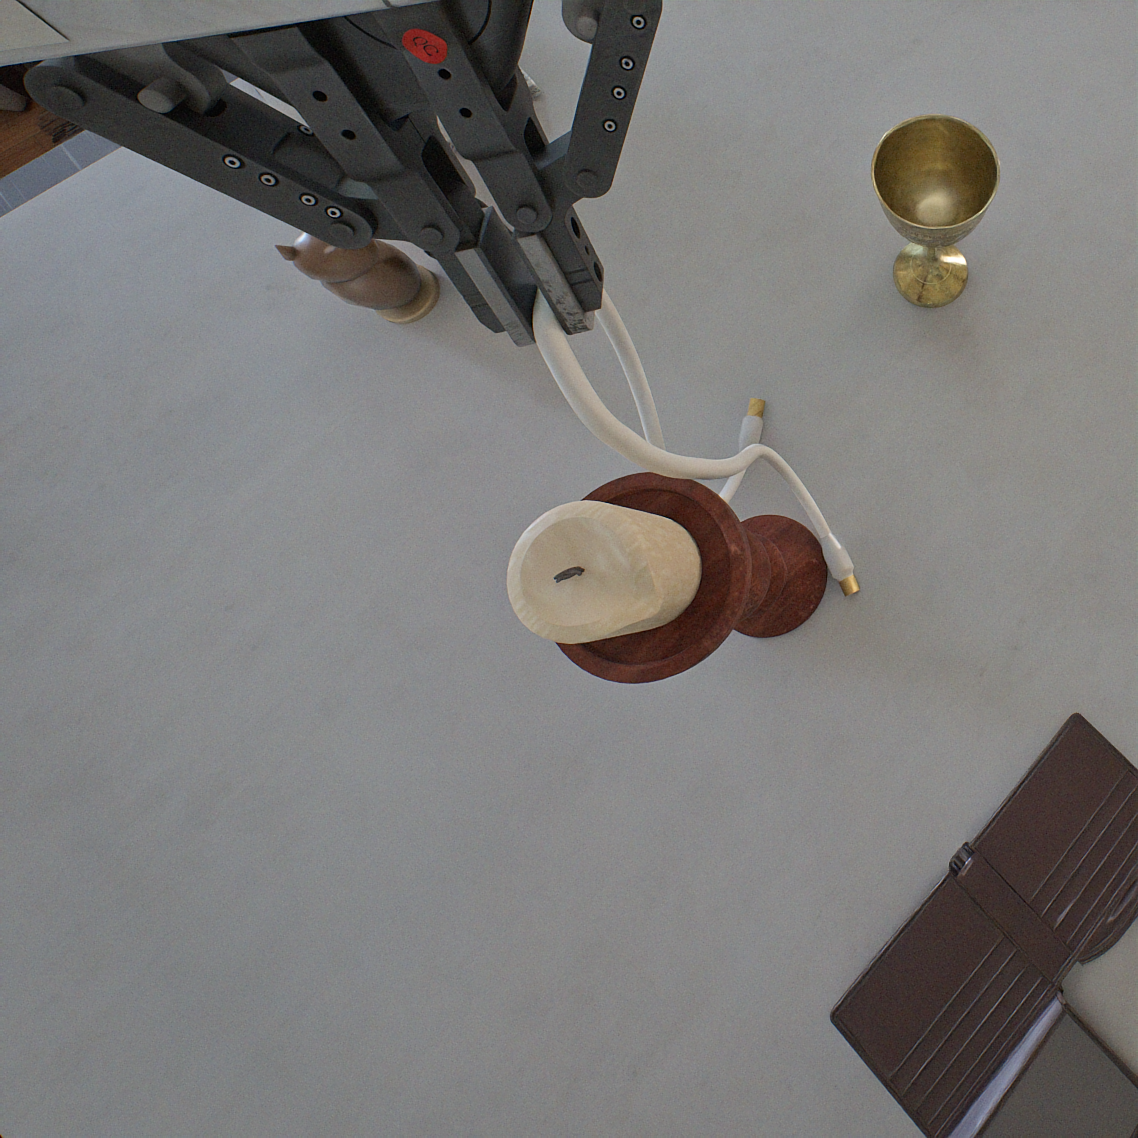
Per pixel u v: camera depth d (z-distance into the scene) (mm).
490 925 424
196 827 433
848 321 528
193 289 520
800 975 421
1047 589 482
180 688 452
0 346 505
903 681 465
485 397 505
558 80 574
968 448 506
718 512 266
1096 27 602
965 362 522
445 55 164
